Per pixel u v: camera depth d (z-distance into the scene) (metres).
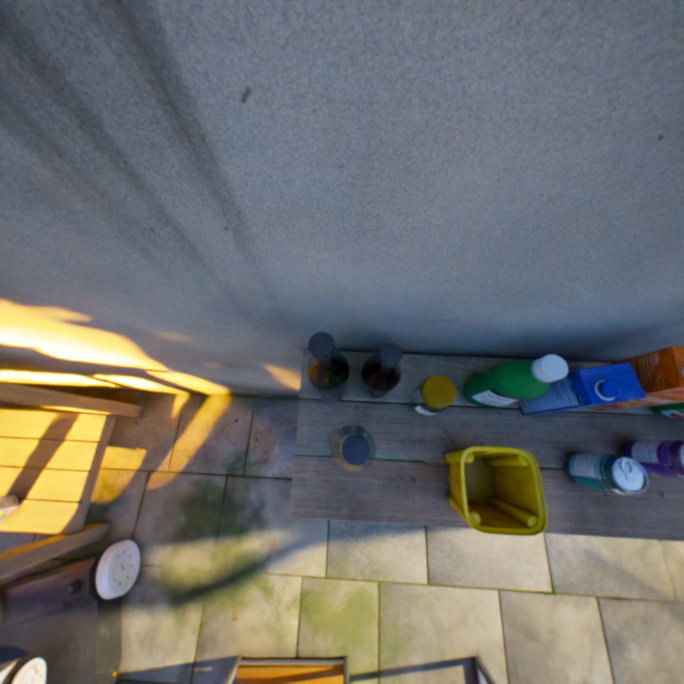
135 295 0.474
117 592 1.185
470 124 0.199
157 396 1.606
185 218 0.299
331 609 1.270
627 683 1.170
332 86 0.182
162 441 1.524
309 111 0.196
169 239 0.333
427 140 0.211
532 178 0.235
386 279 0.390
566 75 0.170
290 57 0.169
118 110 0.202
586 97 0.180
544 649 1.211
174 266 0.386
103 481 1.464
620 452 0.602
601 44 0.157
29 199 0.285
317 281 0.404
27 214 0.305
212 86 0.185
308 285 0.416
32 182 0.265
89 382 1.385
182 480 1.458
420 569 1.313
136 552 1.332
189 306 0.505
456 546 1.340
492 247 0.318
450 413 0.636
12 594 1.153
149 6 0.152
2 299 0.516
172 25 0.158
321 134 0.210
